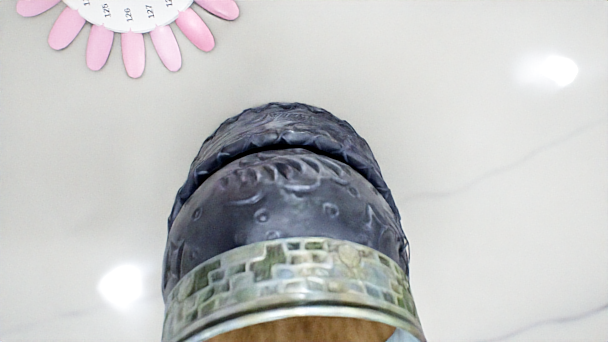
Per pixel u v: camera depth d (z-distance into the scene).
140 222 0.240
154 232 0.242
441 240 0.249
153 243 0.244
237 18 0.211
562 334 0.271
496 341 0.271
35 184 0.231
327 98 0.224
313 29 0.214
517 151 0.235
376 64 0.219
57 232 0.240
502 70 0.222
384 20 0.213
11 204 0.234
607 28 0.218
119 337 0.260
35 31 0.209
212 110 0.223
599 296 0.264
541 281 0.259
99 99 0.220
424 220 0.245
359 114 0.226
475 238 0.249
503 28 0.216
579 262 0.256
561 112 0.230
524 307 0.264
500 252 0.253
